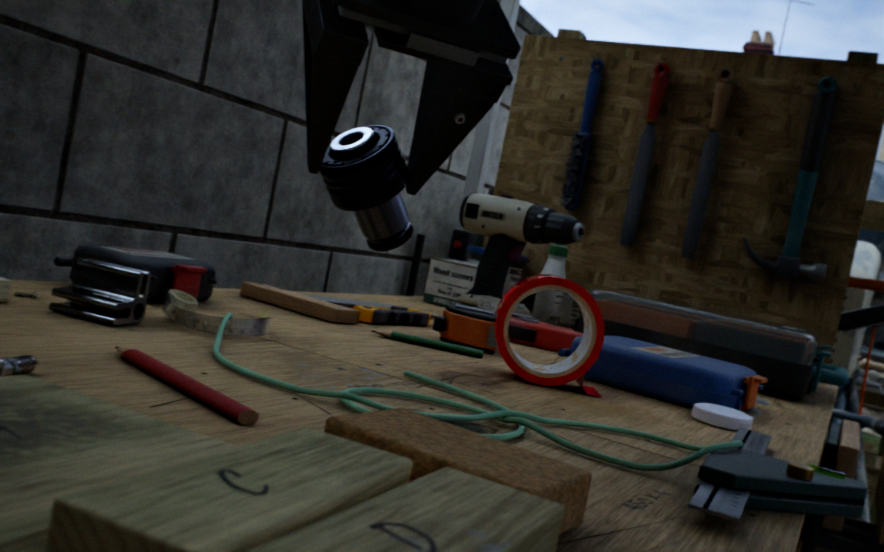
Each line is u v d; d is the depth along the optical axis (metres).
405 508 0.249
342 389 0.595
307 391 0.546
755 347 1.084
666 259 1.517
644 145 1.516
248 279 1.535
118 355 0.561
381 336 0.904
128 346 0.596
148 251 0.877
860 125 1.387
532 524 0.258
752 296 1.451
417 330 1.018
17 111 1.071
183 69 1.301
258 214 1.524
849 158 1.392
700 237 1.492
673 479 0.525
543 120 1.628
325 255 1.737
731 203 1.471
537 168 1.630
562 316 1.482
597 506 0.435
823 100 1.380
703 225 1.491
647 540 0.396
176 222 1.350
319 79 0.452
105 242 1.235
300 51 1.537
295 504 0.234
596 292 1.216
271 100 1.494
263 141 1.497
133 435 0.326
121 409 0.358
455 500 0.266
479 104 0.483
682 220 1.507
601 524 0.406
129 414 0.353
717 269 1.478
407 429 0.401
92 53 1.155
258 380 0.571
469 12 0.447
